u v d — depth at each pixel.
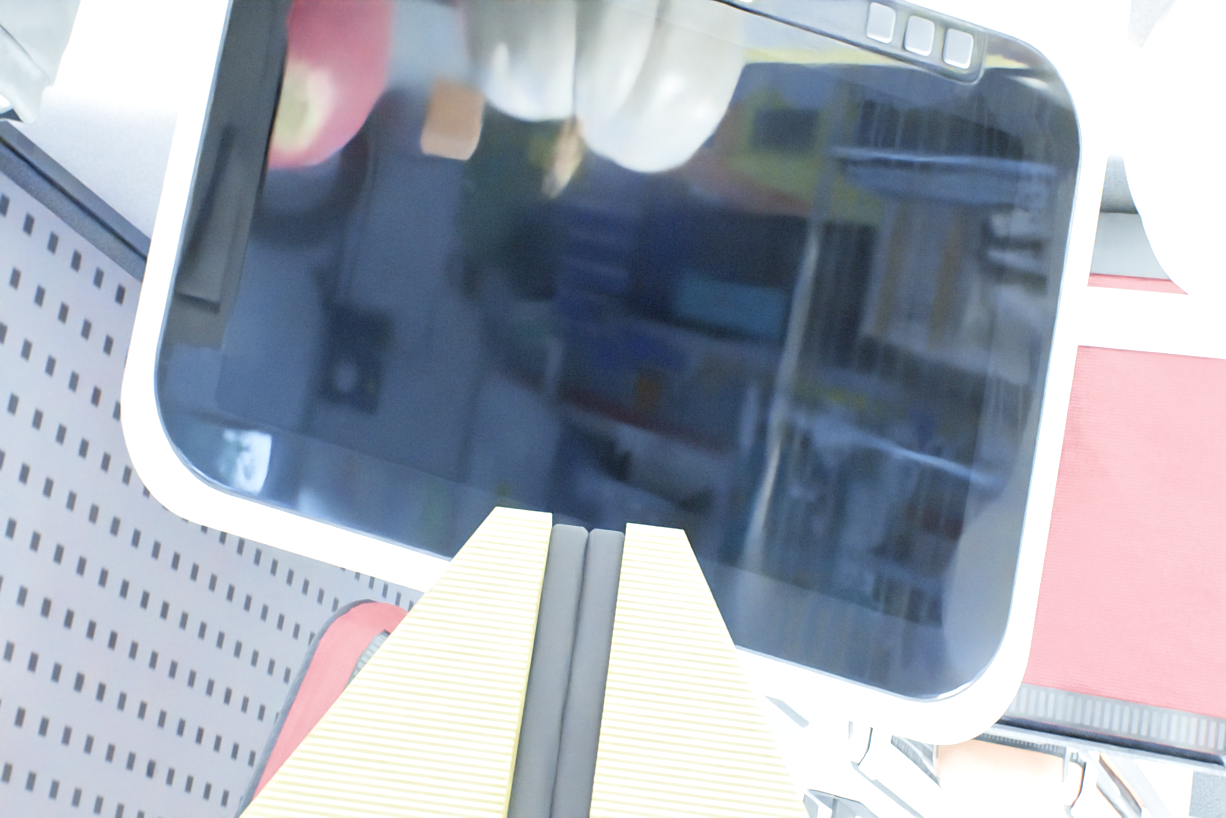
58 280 0.962
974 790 0.868
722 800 0.085
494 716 0.087
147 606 1.050
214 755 1.120
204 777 1.112
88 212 1.076
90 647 1.008
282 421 0.450
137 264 1.112
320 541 0.452
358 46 0.459
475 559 0.094
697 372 0.460
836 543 0.460
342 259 0.454
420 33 0.461
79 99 0.810
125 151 0.852
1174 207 0.494
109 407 1.007
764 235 0.464
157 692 1.064
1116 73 0.481
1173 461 0.590
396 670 0.089
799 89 0.468
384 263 0.455
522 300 0.457
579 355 0.458
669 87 0.465
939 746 0.875
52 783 0.988
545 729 0.088
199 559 1.091
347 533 0.450
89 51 0.760
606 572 0.094
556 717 0.089
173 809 1.087
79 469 0.988
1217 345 0.594
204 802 1.114
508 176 0.460
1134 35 0.547
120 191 0.903
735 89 0.467
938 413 0.465
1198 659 0.572
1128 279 0.611
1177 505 0.586
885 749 0.923
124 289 1.011
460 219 0.458
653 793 0.085
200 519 0.451
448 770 0.085
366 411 0.452
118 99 0.798
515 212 0.459
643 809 0.084
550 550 0.095
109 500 1.013
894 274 0.467
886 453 0.463
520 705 0.088
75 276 0.974
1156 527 0.588
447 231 0.457
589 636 0.092
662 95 0.465
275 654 1.171
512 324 0.457
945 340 0.467
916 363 0.465
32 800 0.974
